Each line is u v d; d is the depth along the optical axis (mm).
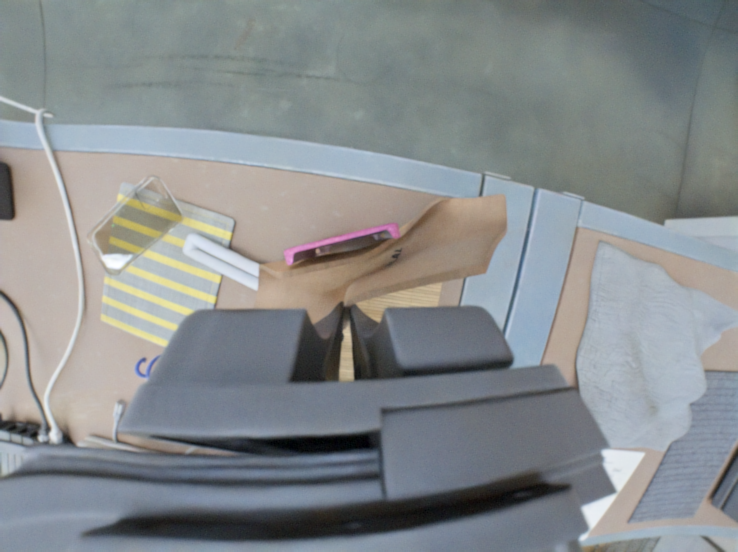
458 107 1064
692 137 1136
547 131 1100
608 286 277
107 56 916
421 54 1015
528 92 1064
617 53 1040
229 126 1025
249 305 269
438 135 1082
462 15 988
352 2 957
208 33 942
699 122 1122
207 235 249
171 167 239
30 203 231
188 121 1008
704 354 325
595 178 1151
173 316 262
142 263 250
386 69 1020
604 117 1099
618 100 1085
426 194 259
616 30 1017
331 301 234
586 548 1085
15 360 263
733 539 778
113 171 235
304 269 125
